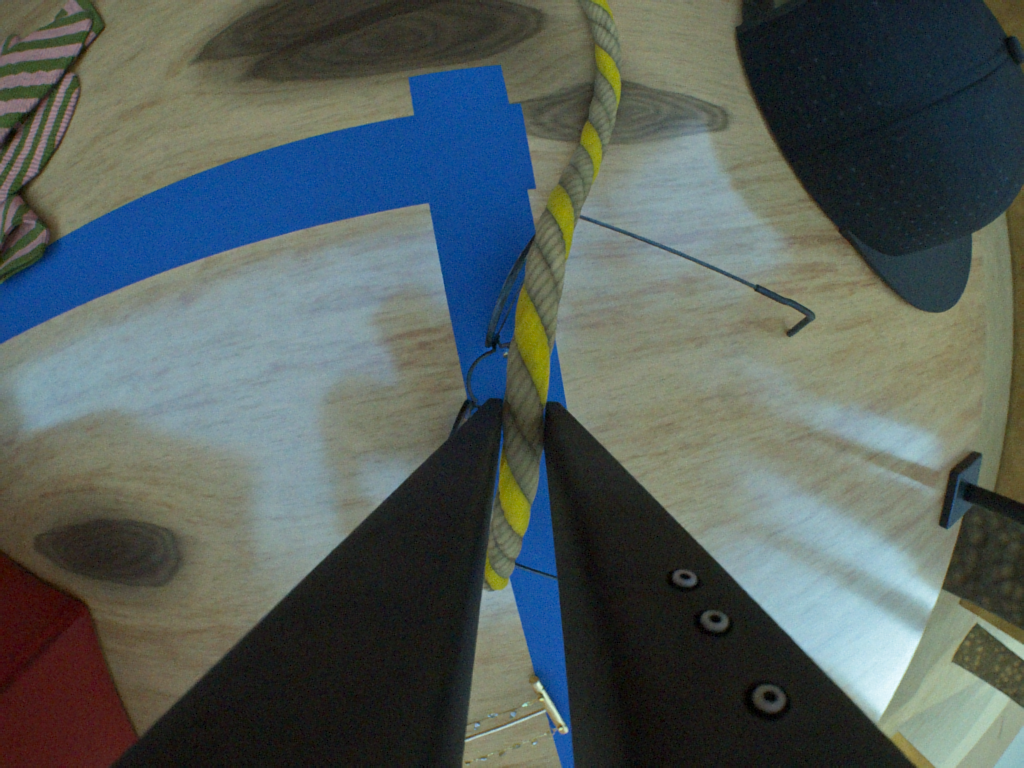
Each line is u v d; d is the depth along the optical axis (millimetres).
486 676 182
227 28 117
